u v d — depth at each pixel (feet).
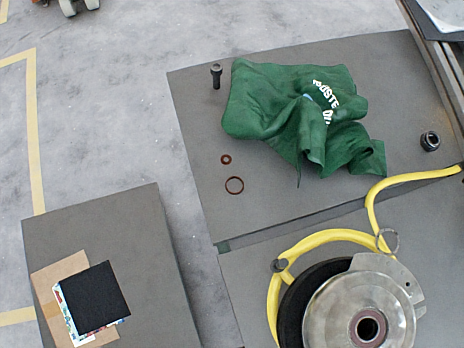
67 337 3.024
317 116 1.400
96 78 4.483
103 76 4.499
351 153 1.495
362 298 1.142
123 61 4.595
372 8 5.260
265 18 4.993
